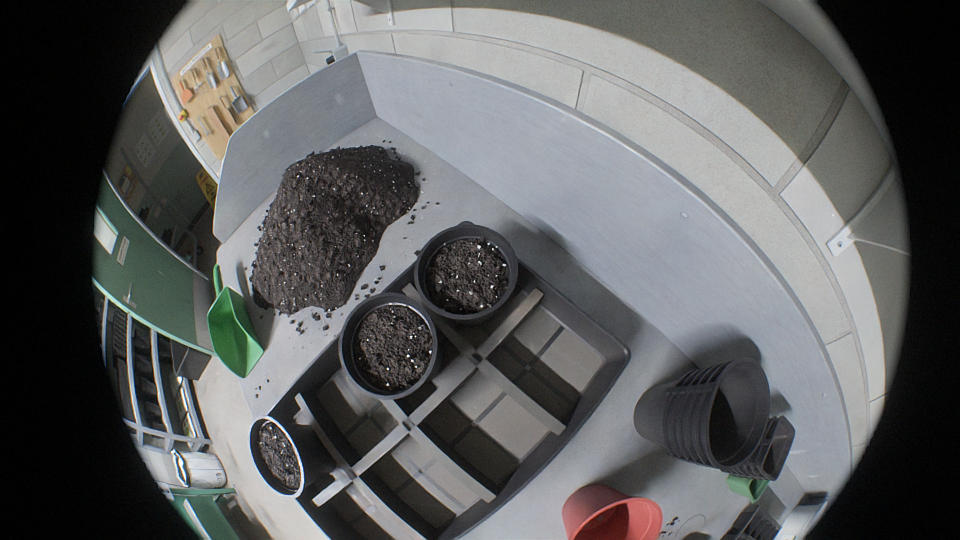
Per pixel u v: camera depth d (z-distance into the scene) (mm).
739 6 54
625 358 306
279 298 386
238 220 489
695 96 161
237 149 374
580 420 271
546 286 355
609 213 318
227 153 351
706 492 225
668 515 219
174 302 706
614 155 252
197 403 779
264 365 336
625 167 251
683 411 201
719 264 222
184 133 543
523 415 329
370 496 220
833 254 94
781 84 76
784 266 169
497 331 343
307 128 530
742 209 191
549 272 440
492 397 342
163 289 602
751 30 64
